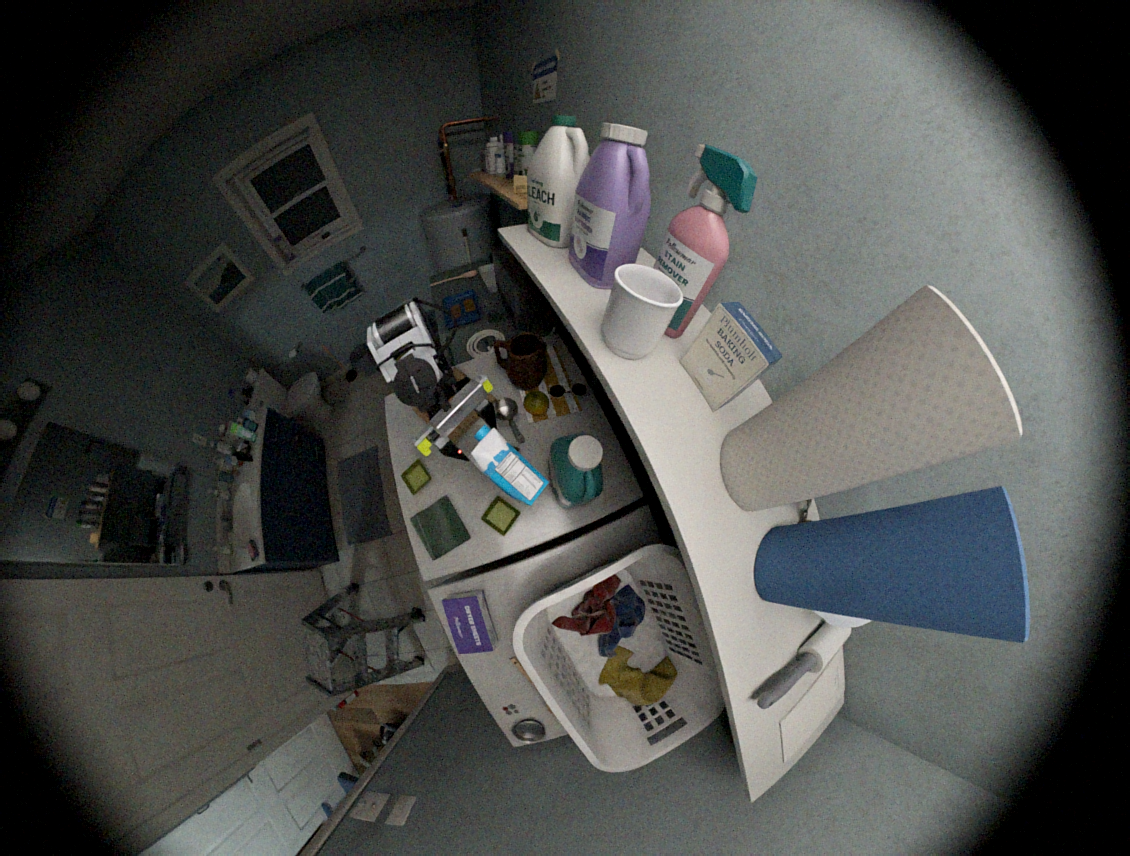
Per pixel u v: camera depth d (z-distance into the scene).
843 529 0.110
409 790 0.222
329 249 0.930
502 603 0.619
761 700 0.126
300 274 0.929
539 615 0.517
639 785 0.203
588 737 0.298
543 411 0.764
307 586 1.172
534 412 0.757
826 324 0.155
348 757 0.681
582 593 0.629
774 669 0.158
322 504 1.445
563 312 0.331
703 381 0.279
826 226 0.088
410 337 0.280
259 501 0.799
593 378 0.872
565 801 0.206
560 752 0.395
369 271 1.282
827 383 0.104
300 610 0.984
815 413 0.117
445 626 0.584
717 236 0.158
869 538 0.077
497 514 0.698
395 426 0.786
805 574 0.134
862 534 0.086
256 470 0.836
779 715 0.121
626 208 0.210
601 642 0.539
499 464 0.405
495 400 0.810
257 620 0.603
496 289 1.100
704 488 0.251
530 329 0.985
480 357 0.879
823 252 0.111
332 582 1.385
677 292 0.219
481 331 1.011
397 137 0.516
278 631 0.709
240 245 0.451
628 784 0.216
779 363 0.260
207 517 0.566
